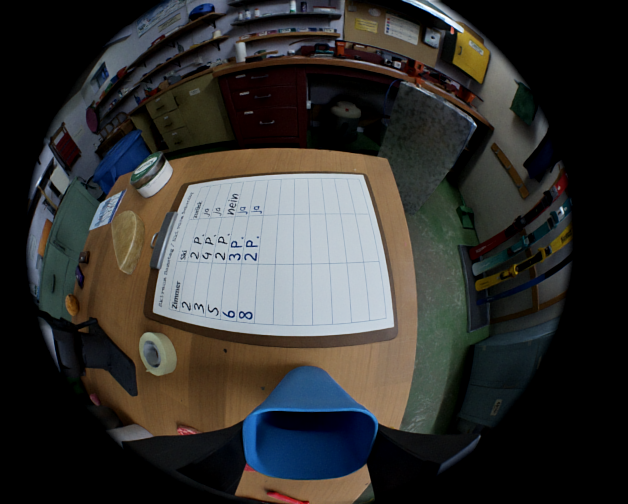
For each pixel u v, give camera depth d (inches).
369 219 7.72
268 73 30.53
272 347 5.52
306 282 6.50
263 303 6.16
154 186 9.13
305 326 5.74
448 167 25.30
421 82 22.82
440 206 44.71
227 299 6.23
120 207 9.62
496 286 26.50
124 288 6.36
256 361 5.24
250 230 7.64
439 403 17.62
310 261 6.89
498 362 10.09
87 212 21.66
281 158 10.20
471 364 19.73
